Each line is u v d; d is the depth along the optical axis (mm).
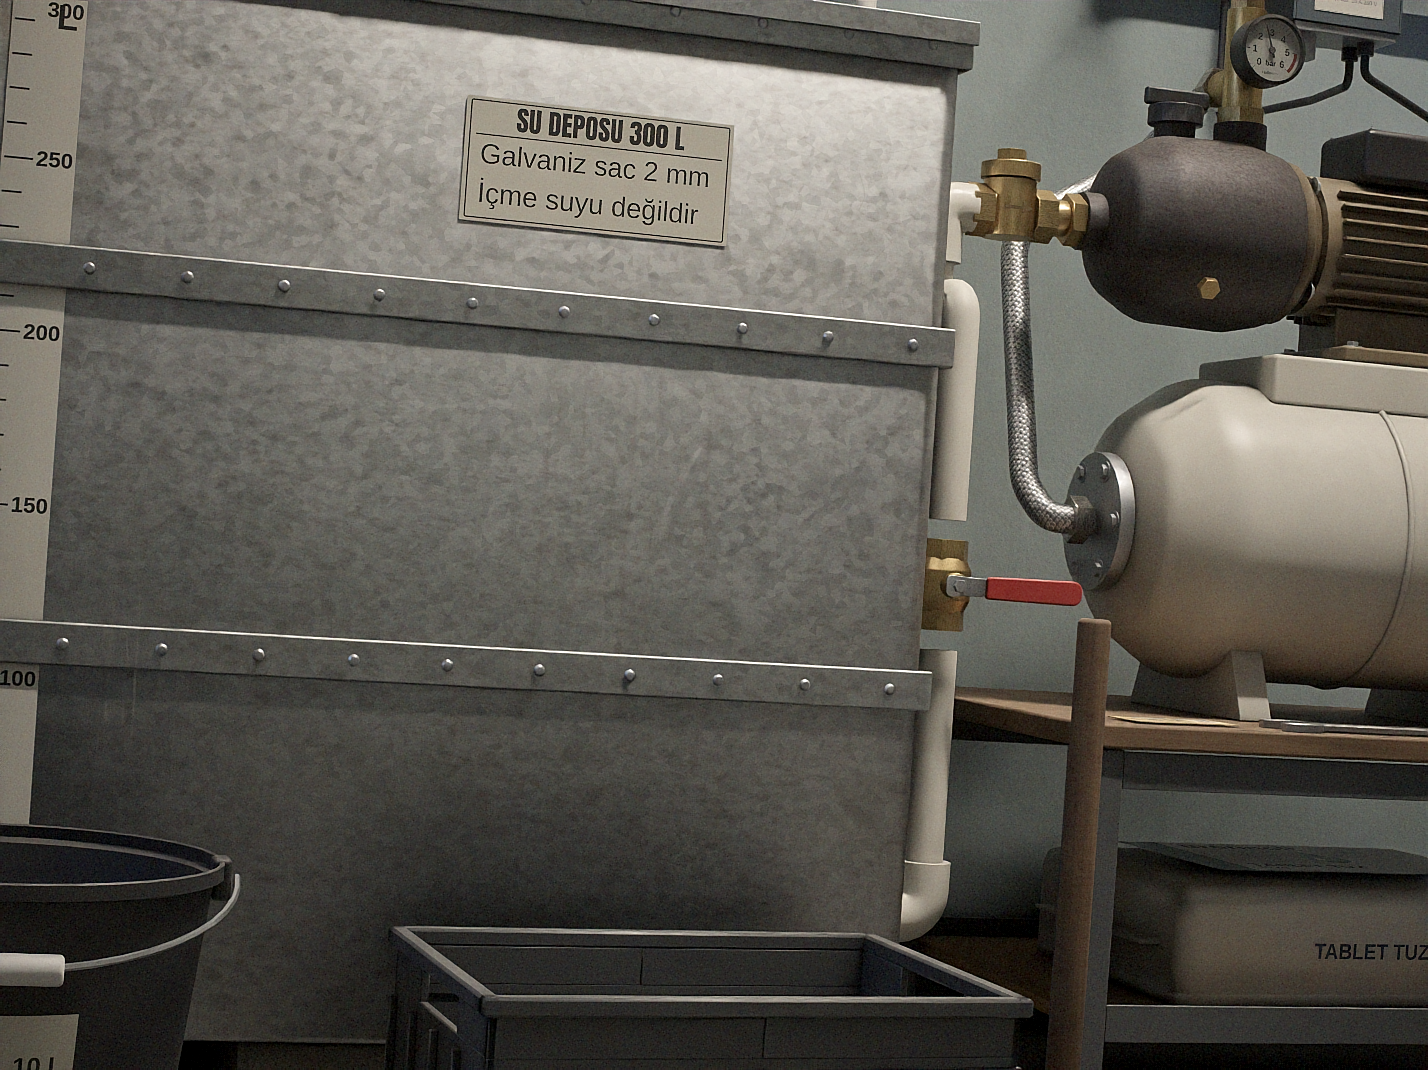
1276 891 2120
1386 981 2144
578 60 1812
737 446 1848
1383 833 2674
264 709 1756
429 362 1785
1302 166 2638
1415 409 2222
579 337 1815
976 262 2539
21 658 1707
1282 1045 2570
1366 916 2137
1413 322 2265
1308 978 2119
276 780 1759
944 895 2092
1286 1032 2028
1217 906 2094
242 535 1751
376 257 1774
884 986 1765
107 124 1722
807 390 1862
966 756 2542
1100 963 1981
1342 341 2246
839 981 1799
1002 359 2548
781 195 1855
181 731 1741
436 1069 1575
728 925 1850
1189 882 2114
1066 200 2205
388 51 1774
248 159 1749
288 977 1763
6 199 1704
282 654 1755
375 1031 1780
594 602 1820
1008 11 2545
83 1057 1427
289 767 1761
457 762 1794
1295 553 2126
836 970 1798
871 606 1878
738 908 1852
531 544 1807
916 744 2097
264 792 1757
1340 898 2134
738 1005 1508
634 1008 1485
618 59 1820
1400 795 2054
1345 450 2162
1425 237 2236
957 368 2092
